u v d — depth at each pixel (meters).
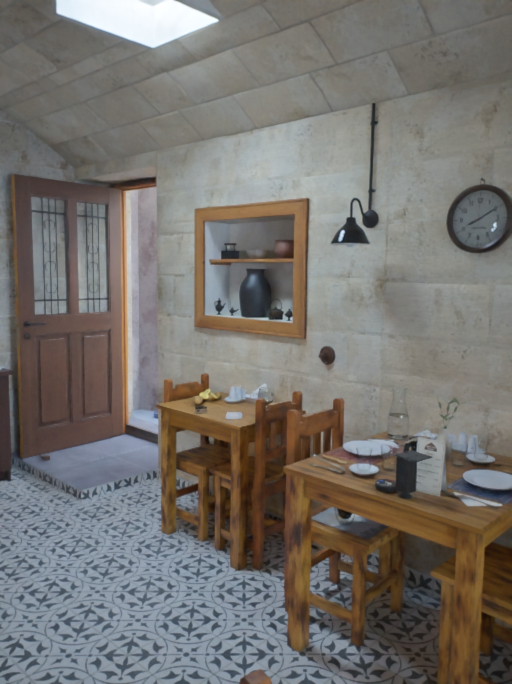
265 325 3.453
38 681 2.216
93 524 3.567
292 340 3.346
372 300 2.963
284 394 3.418
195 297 3.865
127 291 5.309
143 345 5.725
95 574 2.984
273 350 3.453
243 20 2.716
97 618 2.611
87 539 3.368
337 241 2.766
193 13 2.885
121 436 5.152
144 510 3.781
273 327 3.411
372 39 2.556
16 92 4.055
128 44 3.156
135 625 2.563
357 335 3.041
